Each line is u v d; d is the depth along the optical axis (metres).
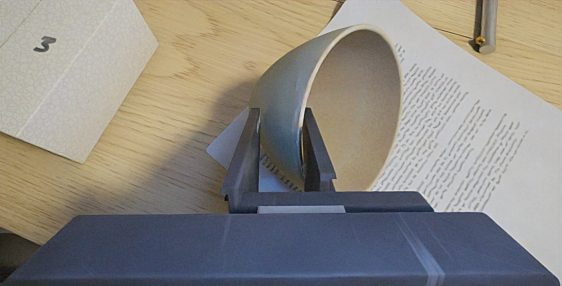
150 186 0.215
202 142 0.227
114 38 0.207
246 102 0.240
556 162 0.225
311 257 0.053
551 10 0.280
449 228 0.061
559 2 0.284
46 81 0.176
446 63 0.255
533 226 0.208
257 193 0.081
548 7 0.281
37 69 0.179
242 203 0.076
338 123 0.212
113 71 0.217
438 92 0.246
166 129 0.231
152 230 0.061
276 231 0.060
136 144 0.226
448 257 0.053
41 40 0.187
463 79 0.250
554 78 0.253
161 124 0.232
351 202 0.077
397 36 0.262
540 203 0.214
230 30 0.266
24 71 0.178
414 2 0.281
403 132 0.232
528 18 0.276
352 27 0.134
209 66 0.252
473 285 0.051
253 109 0.144
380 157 0.192
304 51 0.137
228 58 0.255
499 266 0.051
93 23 0.192
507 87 0.246
